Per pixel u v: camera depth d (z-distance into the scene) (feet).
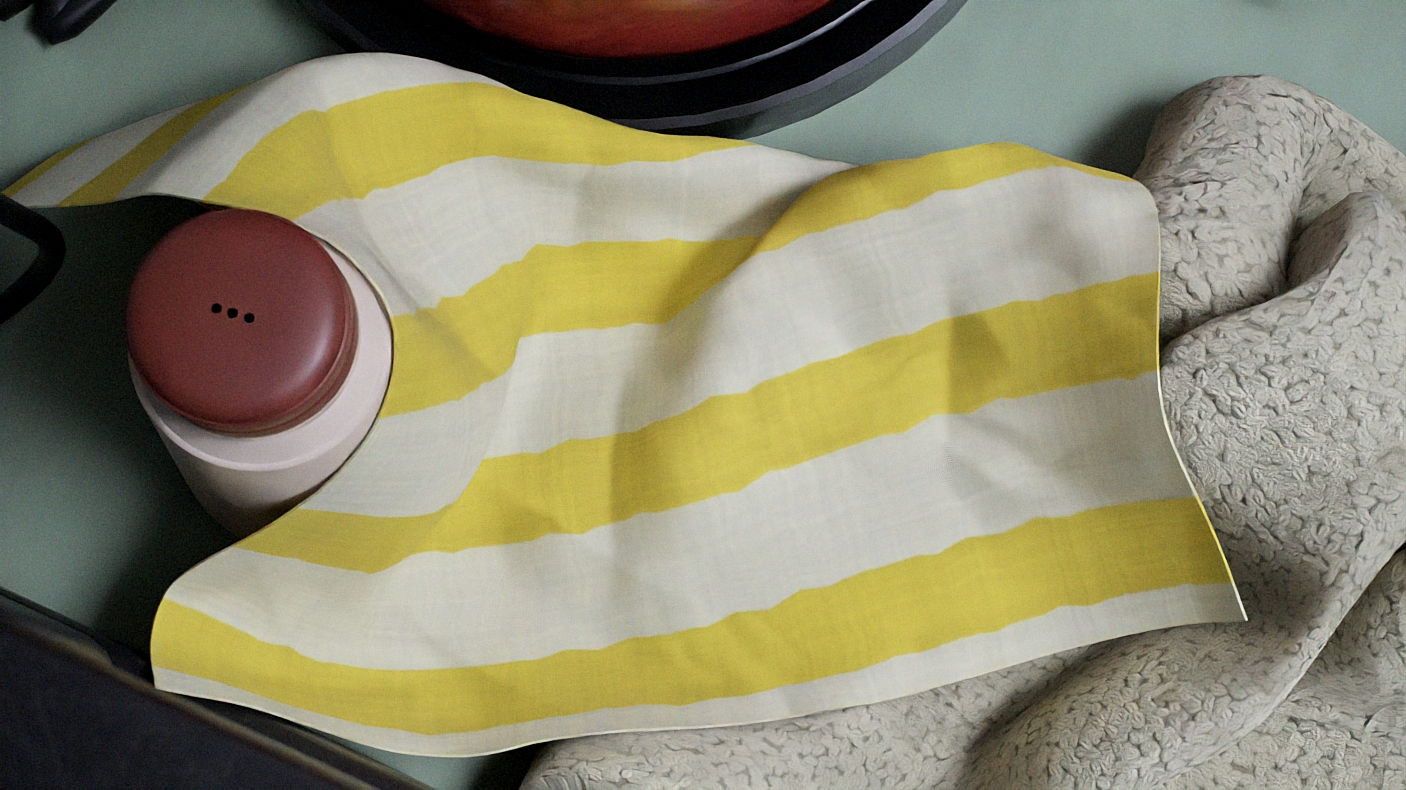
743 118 2.051
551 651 2.045
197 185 1.863
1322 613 1.895
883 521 2.025
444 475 1.942
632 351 2.075
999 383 2.009
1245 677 1.908
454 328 1.966
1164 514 1.954
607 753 1.958
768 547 2.025
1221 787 2.035
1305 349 1.872
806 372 2.015
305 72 1.951
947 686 2.028
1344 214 1.917
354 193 1.947
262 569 1.943
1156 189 1.964
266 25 2.125
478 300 2.005
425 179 2.003
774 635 2.024
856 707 1.996
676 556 2.026
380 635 2.039
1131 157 2.114
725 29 1.981
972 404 2.020
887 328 2.016
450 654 2.048
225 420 1.730
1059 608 2.025
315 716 1.964
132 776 1.124
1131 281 1.933
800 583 2.024
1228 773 2.037
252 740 1.141
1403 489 1.871
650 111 2.045
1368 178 2.040
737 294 2.009
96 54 2.122
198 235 1.739
